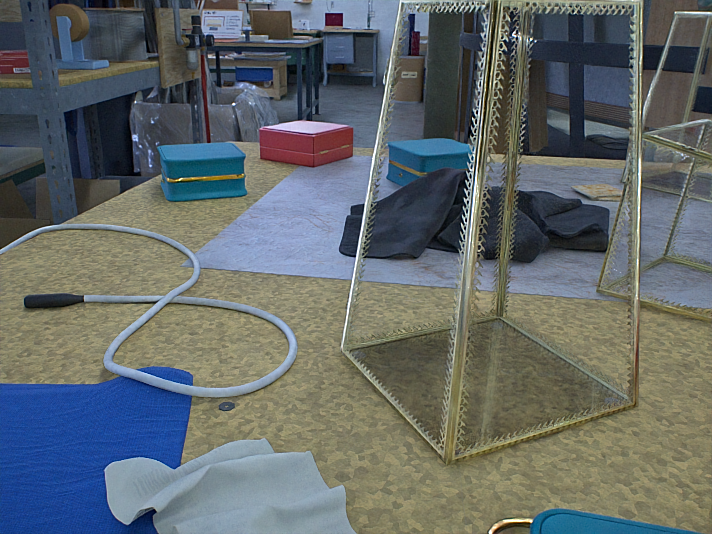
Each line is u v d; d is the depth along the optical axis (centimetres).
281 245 63.0
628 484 31.5
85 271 56.2
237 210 74.2
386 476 31.8
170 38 233.4
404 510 29.6
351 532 28.0
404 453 33.4
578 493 30.8
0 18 363.4
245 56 909.6
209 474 29.1
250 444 31.2
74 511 28.8
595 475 32.1
